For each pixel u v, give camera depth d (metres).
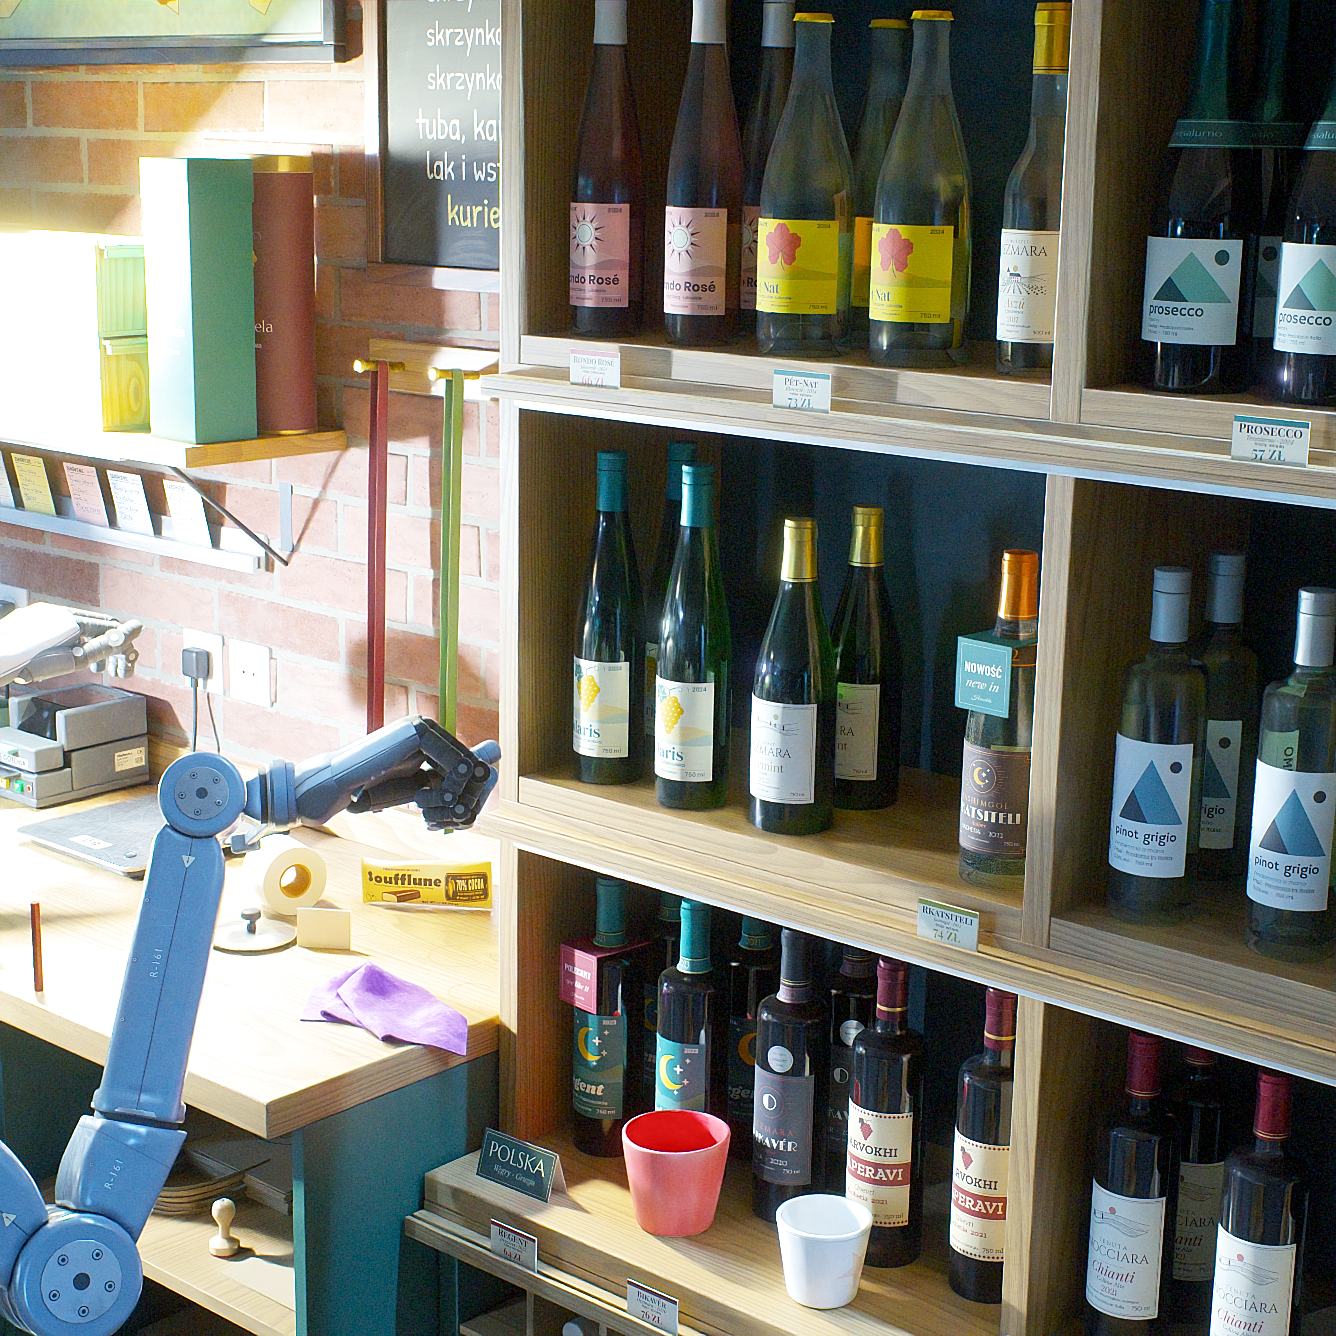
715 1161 2.274
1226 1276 1.976
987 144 2.272
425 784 2.218
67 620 2.810
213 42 2.993
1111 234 1.885
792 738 2.185
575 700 2.368
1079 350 1.882
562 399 2.228
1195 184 1.829
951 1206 2.188
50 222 3.304
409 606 2.942
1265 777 1.877
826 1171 2.331
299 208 2.856
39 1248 1.972
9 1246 1.968
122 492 3.246
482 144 2.717
